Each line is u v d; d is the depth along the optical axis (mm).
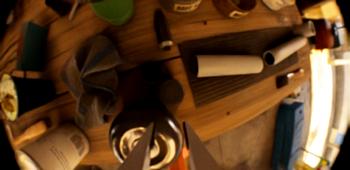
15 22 156
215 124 258
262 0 262
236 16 234
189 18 242
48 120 196
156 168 145
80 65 188
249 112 269
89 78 174
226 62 209
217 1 226
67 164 132
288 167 1016
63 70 207
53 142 131
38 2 180
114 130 139
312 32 230
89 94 190
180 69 243
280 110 1261
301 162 1108
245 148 1256
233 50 253
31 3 174
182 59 240
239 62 212
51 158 107
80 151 181
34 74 194
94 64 171
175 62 241
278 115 1279
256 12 265
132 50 231
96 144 225
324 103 1629
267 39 266
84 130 220
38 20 187
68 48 209
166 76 240
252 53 260
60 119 210
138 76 234
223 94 253
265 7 270
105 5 138
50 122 205
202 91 247
